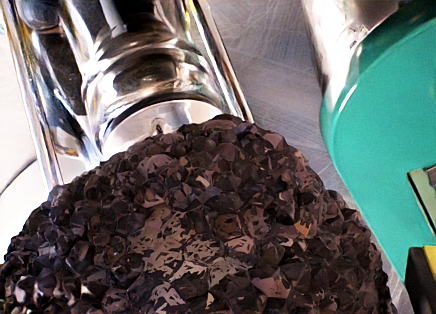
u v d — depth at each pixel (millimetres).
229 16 520
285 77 563
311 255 161
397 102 407
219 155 169
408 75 400
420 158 432
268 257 155
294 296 154
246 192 162
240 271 153
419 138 422
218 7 514
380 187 448
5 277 173
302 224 162
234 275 154
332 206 171
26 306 164
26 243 171
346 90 405
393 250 493
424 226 474
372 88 403
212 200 160
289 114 586
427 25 388
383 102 407
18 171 562
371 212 465
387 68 397
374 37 398
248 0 516
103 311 157
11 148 547
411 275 173
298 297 154
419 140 423
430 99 408
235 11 519
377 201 457
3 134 538
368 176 441
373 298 164
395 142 423
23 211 552
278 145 178
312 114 592
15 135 541
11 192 563
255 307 152
